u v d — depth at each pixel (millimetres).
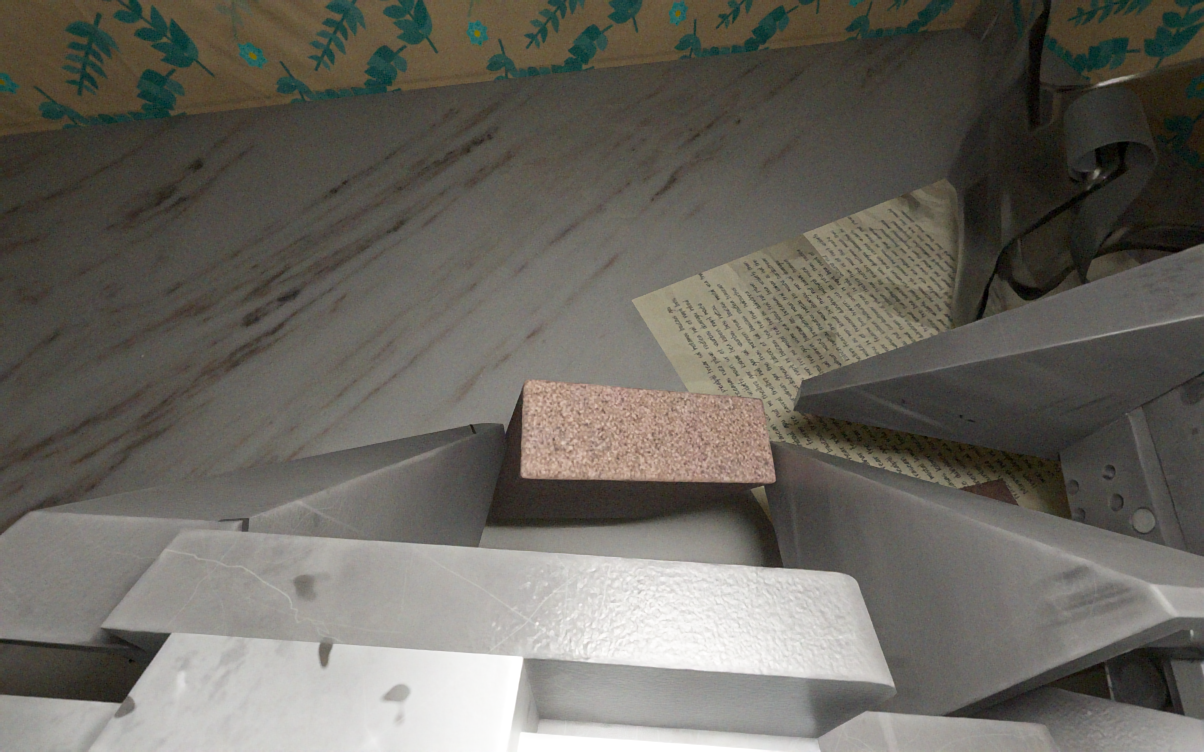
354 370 329
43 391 317
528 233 394
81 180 413
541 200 413
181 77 431
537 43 475
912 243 397
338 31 428
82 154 429
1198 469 96
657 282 372
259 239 385
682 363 337
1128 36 479
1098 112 189
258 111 464
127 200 403
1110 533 55
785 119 475
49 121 438
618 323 352
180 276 365
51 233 383
